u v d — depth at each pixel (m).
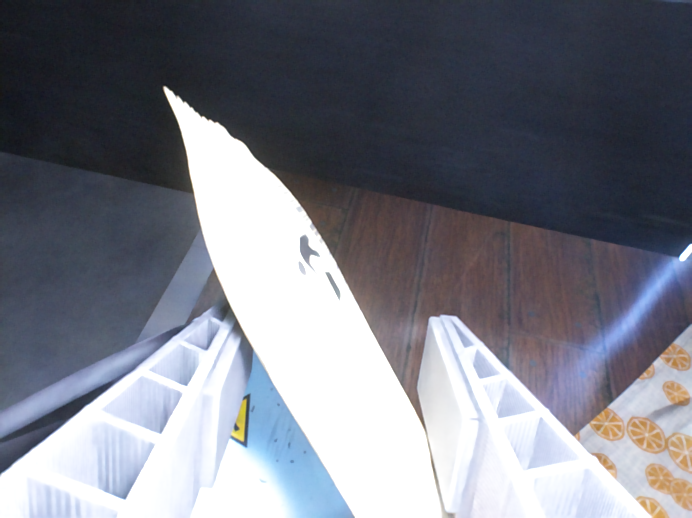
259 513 0.155
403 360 0.441
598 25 1.076
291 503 0.157
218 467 0.076
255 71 1.313
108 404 0.063
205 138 0.081
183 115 0.072
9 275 1.401
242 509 0.155
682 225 1.377
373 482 0.075
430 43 1.173
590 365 0.455
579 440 0.408
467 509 0.072
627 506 0.056
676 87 1.132
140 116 1.490
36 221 1.533
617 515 0.057
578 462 0.062
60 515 0.050
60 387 0.149
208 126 0.089
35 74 1.460
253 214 0.073
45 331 1.302
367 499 0.076
